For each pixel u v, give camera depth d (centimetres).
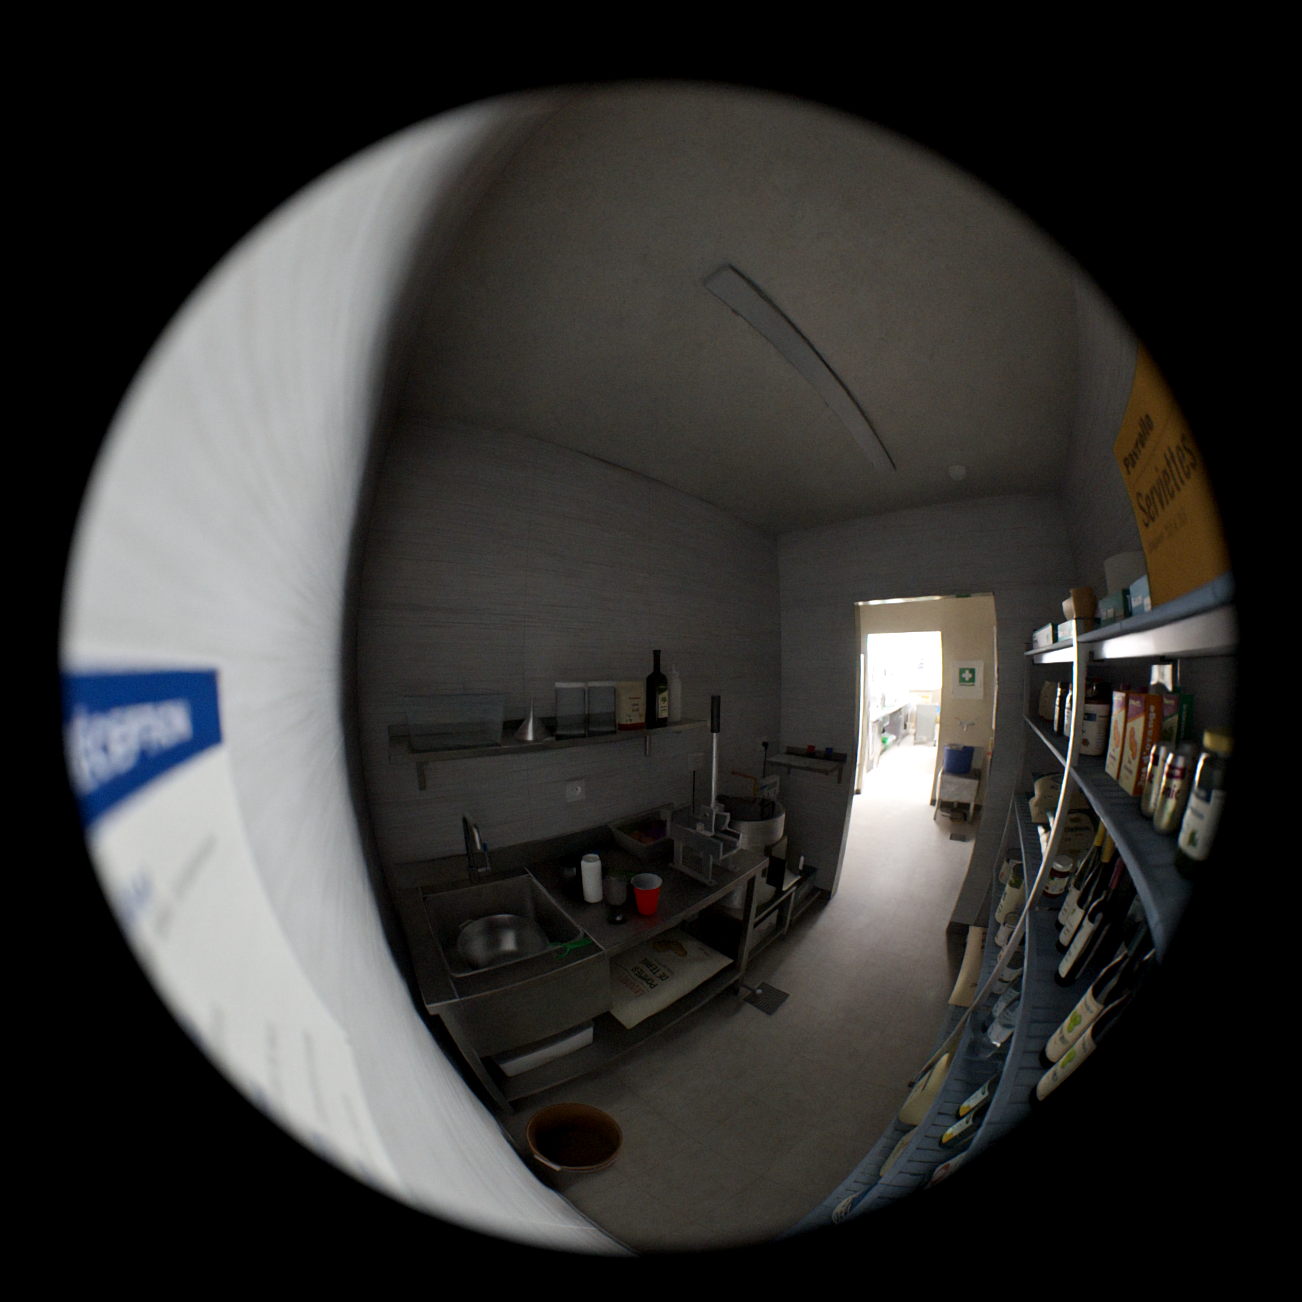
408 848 97.7
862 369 77.1
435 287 42.3
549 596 135.9
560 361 85.3
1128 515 30.8
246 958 5.0
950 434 94.0
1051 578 105.7
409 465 97.2
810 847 220.4
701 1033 105.9
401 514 97.8
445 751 85.6
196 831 5.4
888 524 181.7
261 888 10.1
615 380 96.8
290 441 14.7
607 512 152.7
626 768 159.3
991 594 139.5
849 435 115.9
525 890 115.4
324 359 13.8
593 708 148.7
